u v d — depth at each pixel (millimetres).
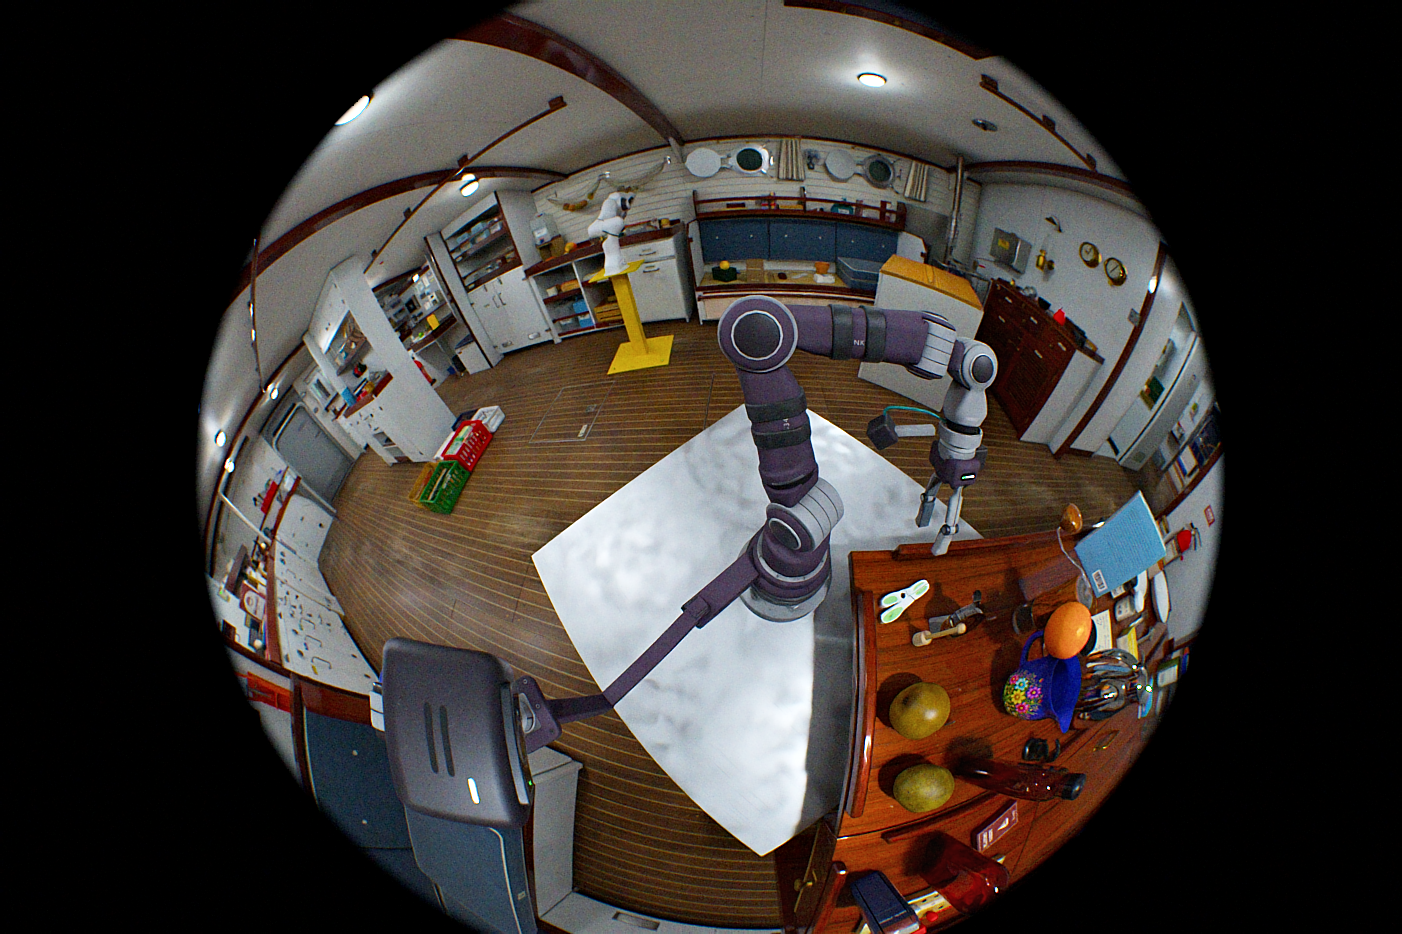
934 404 1517
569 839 403
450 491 1516
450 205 1026
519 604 1122
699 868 381
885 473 606
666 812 569
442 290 2197
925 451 1363
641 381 2005
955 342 161
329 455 1990
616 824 520
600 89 423
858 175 1427
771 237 2091
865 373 1725
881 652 308
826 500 274
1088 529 266
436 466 1702
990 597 305
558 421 1875
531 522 1395
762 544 374
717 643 450
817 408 1638
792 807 250
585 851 402
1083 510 873
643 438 1651
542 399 2093
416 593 1157
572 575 551
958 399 185
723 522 589
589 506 1414
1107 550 185
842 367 1866
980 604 256
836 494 279
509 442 1835
